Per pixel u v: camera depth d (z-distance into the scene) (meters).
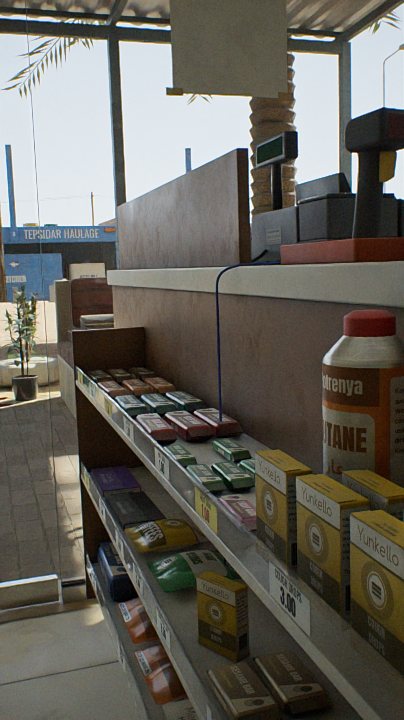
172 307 1.237
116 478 1.374
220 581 0.757
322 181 1.337
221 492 0.685
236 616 0.736
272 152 1.372
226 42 1.917
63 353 4.691
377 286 0.568
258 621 0.829
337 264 0.631
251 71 1.947
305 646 0.417
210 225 1.072
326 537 0.427
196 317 1.101
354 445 0.488
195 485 0.696
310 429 0.734
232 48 1.924
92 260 8.204
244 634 0.747
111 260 8.271
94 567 1.468
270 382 0.830
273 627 0.814
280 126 6.083
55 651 1.704
